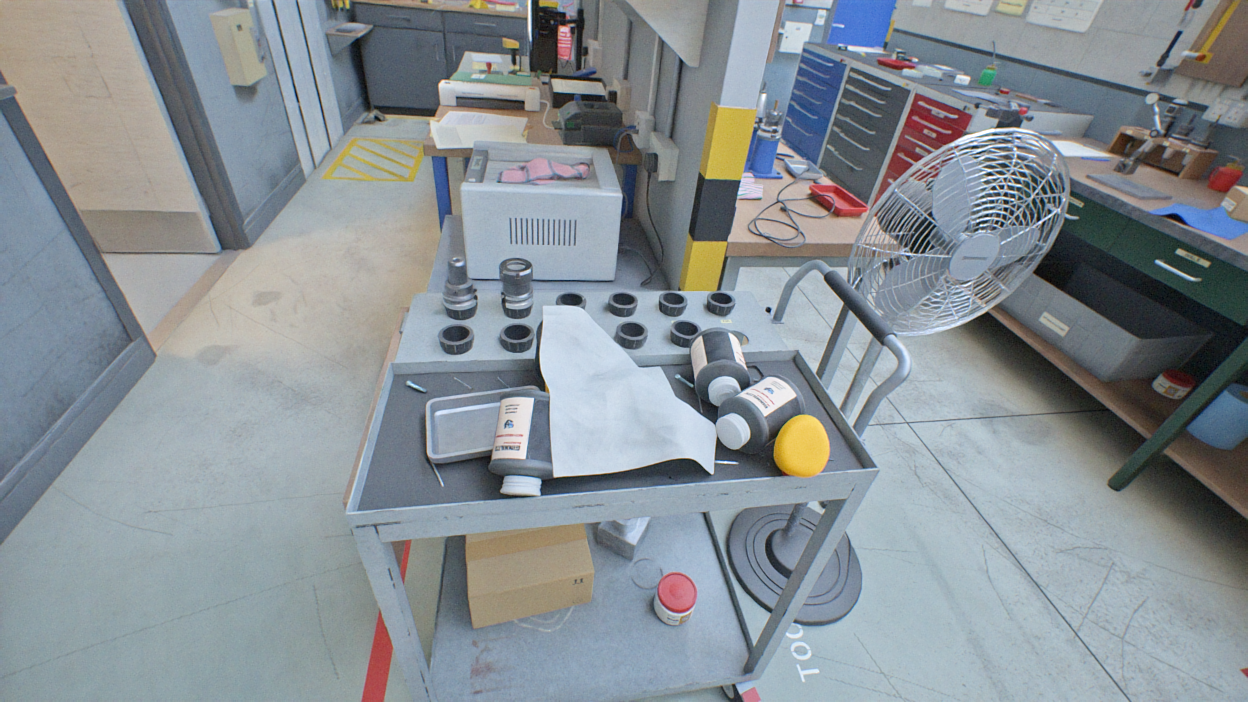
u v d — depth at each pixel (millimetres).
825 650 1397
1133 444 2184
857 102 3416
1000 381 2446
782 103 5806
